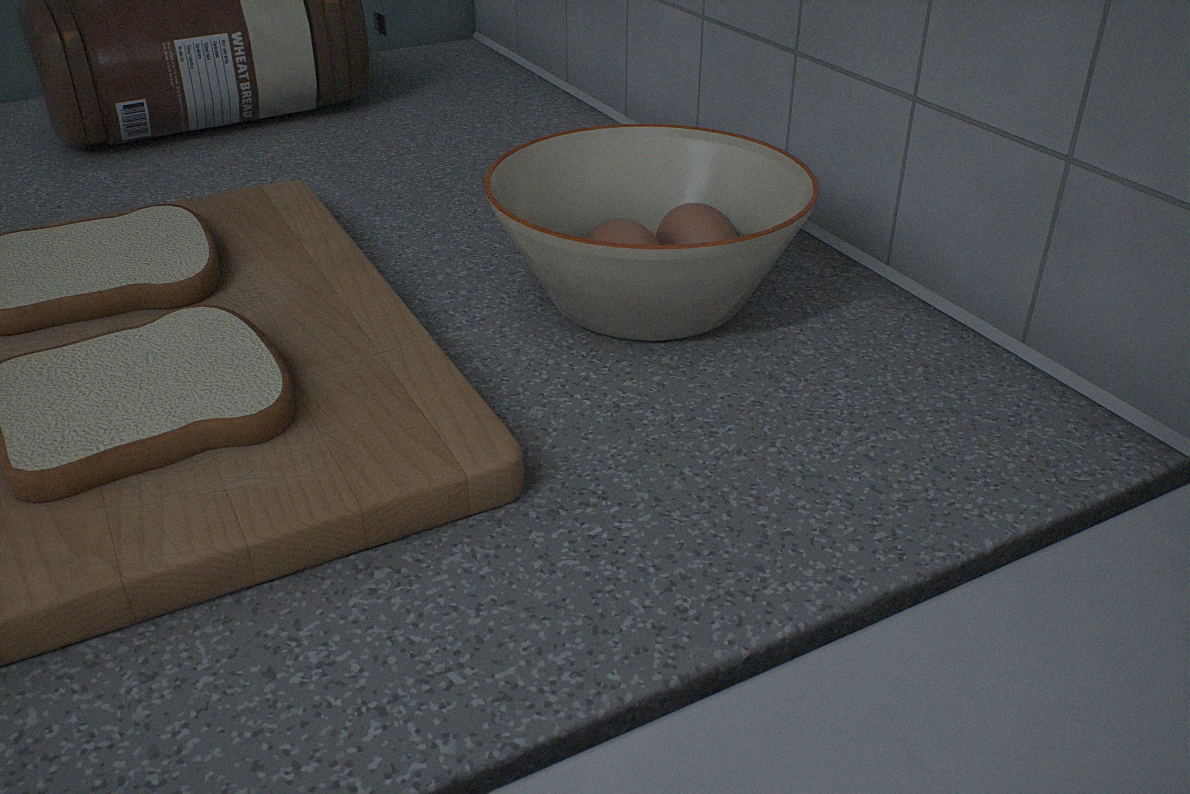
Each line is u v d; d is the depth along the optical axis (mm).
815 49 602
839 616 376
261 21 765
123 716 334
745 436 465
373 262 612
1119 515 417
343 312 515
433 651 358
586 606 376
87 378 439
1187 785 310
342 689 344
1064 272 489
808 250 626
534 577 389
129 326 503
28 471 385
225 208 624
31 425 410
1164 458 451
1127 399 476
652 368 513
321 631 366
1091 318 482
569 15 855
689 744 323
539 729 331
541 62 925
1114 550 398
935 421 475
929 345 532
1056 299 497
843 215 618
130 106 743
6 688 344
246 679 347
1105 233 463
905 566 394
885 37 550
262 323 506
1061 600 376
